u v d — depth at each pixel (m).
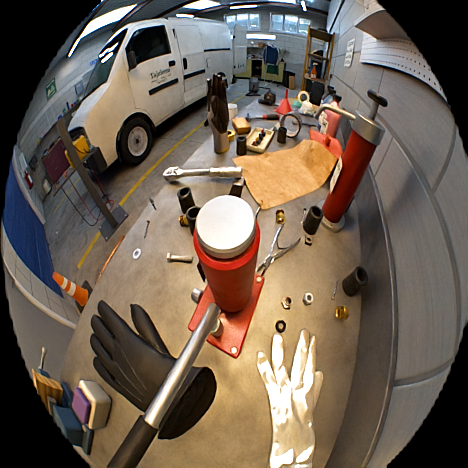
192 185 0.454
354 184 0.273
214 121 0.446
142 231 0.372
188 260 0.323
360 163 0.238
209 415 0.187
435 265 0.102
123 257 0.333
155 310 0.275
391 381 0.113
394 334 0.146
